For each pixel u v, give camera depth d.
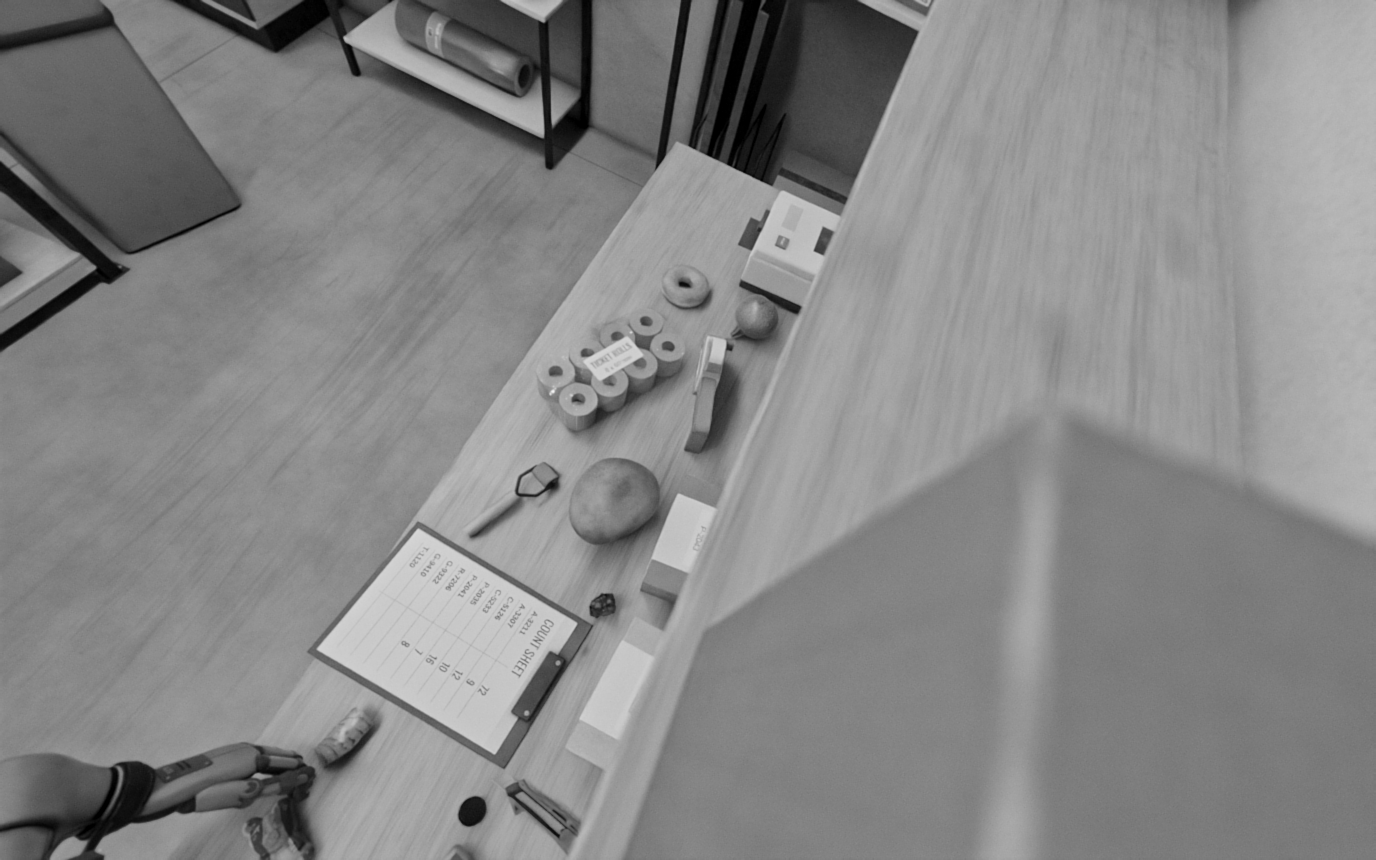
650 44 2.263
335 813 0.784
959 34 0.487
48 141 1.637
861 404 0.309
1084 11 0.552
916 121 0.424
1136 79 0.521
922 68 0.454
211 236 2.043
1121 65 0.525
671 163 1.423
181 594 1.600
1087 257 0.404
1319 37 0.511
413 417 1.940
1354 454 0.327
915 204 0.386
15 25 1.475
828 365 0.315
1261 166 0.497
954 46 0.478
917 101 0.435
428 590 0.913
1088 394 0.350
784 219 1.238
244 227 2.084
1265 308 0.425
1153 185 0.458
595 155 2.608
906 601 0.079
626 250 1.282
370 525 1.774
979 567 0.066
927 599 0.074
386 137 2.389
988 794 0.050
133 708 1.486
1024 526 0.061
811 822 0.079
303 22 2.488
